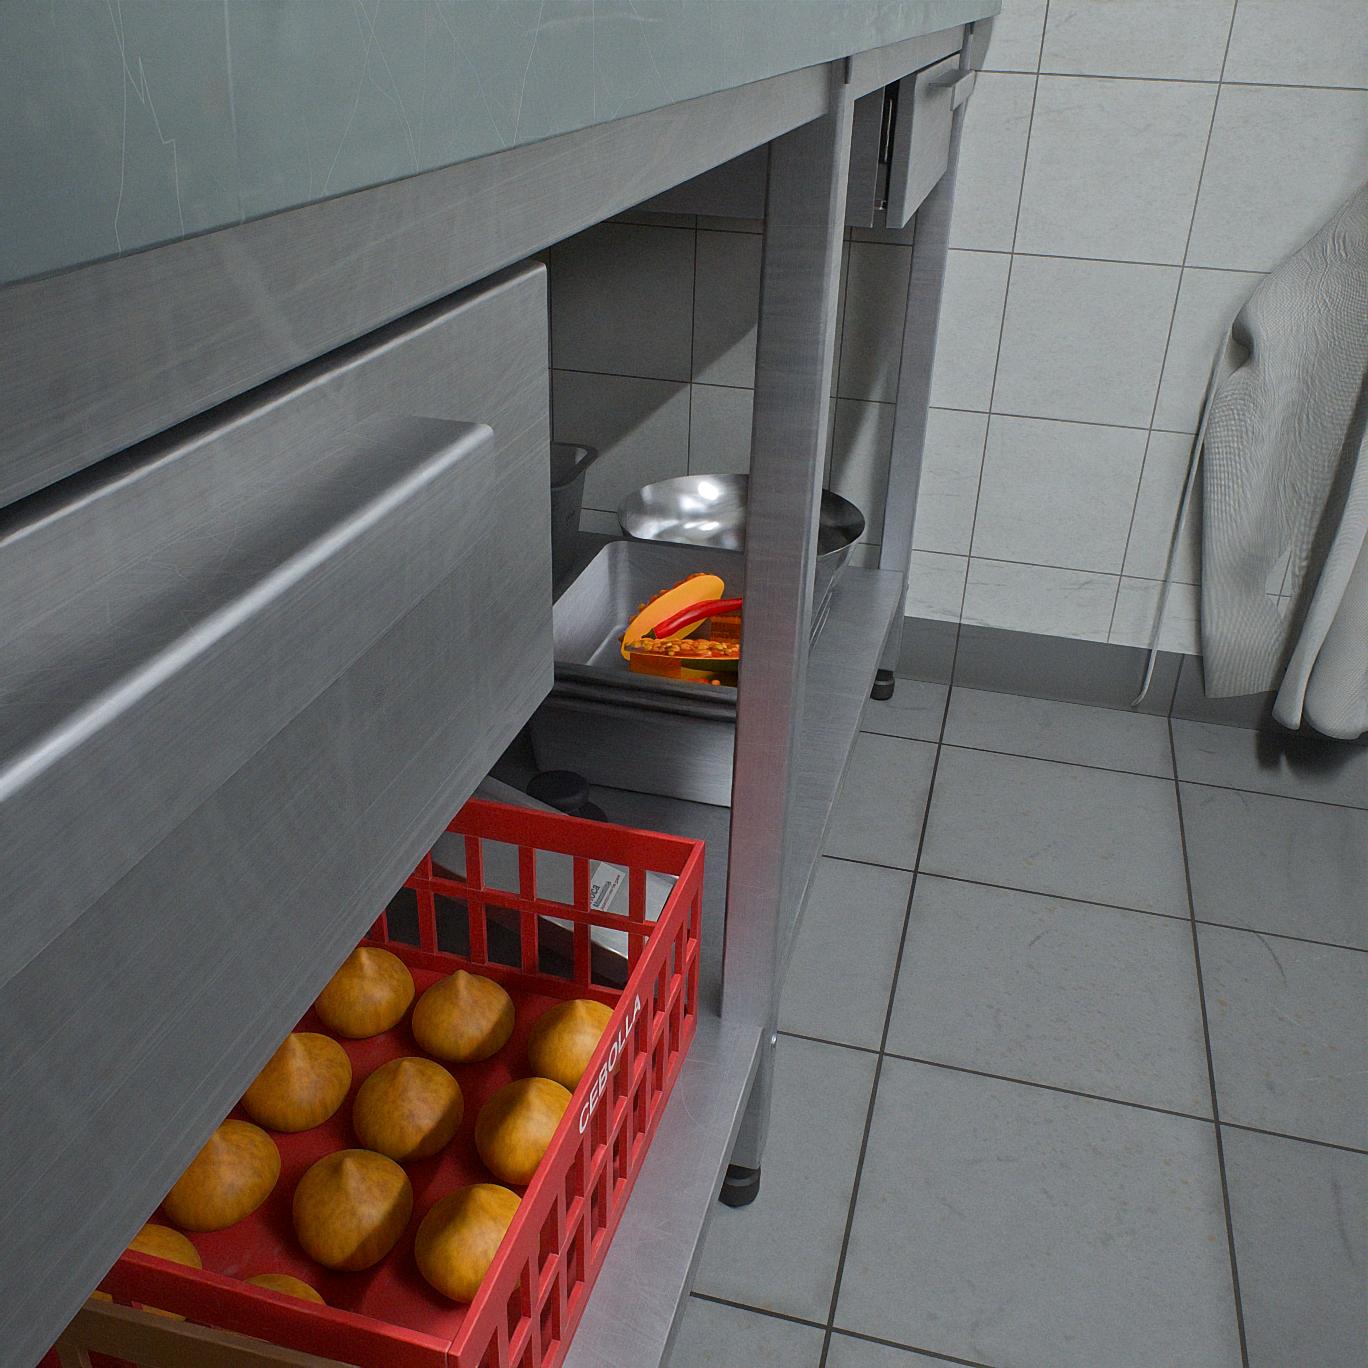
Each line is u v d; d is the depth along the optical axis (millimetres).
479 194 286
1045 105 1547
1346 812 1645
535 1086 834
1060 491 1745
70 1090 195
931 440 1758
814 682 1477
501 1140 822
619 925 949
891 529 1741
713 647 1293
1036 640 1845
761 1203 1091
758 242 1700
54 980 188
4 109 111
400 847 299
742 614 839
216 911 227
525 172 309
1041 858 1537
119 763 156
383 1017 935
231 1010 237
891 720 1814
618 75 262
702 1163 873
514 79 213
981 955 1380
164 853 210
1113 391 1671
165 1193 225
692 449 1850
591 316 1801
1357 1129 1184
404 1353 571
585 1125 705
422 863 975
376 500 214
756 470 792
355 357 248
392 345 260
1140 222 1577
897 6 646
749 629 841
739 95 500
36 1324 196
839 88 687
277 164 152
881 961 1366
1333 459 1623
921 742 1764
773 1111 1180
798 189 714
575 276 1781
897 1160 1136
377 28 169
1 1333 188
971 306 1669
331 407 240
